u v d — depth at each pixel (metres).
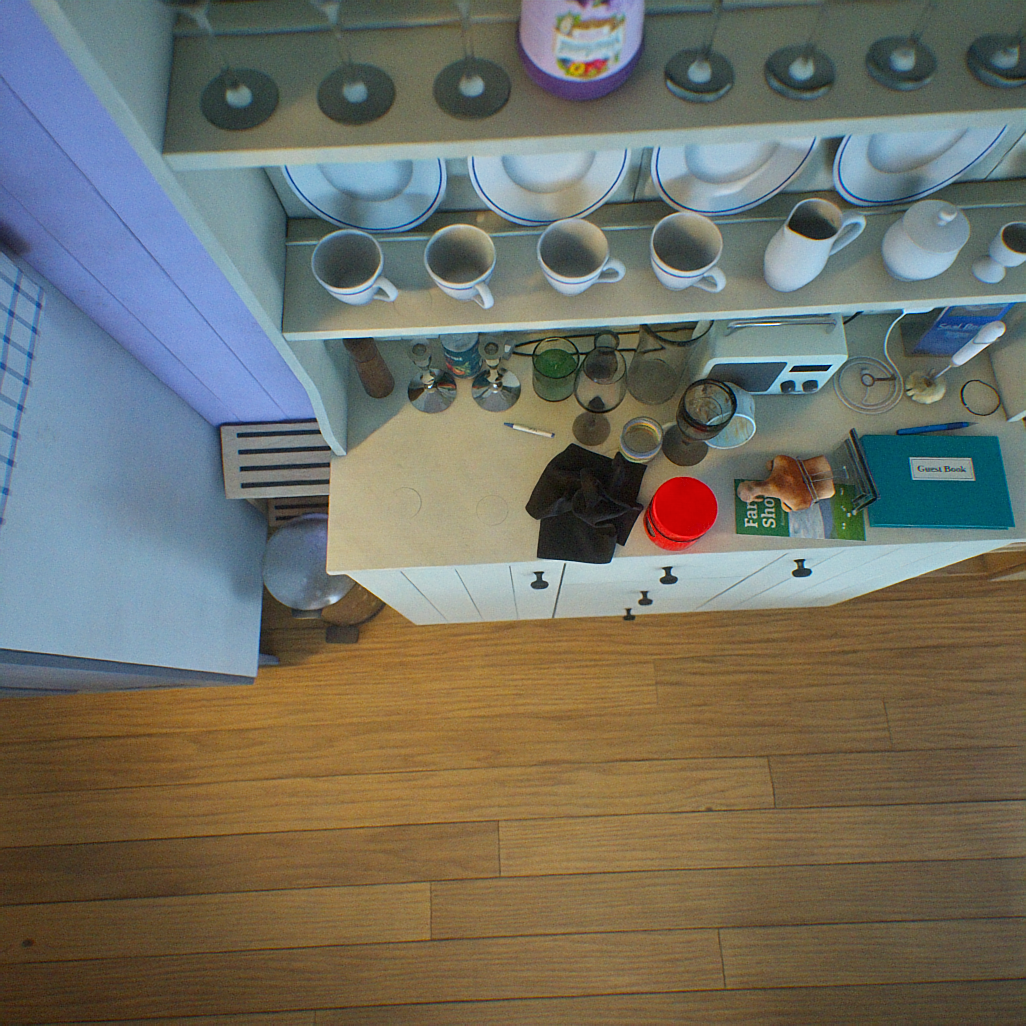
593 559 1.085
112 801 1.822
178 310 1.142
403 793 1.812
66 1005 1.690
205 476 1.530
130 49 0.548
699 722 1.850
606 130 0.586
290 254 0.892
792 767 1.814
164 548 1.344
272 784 1.826
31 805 1.824
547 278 0.827
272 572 1.606
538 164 0.820
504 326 0.863
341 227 0.903
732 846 1.761
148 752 1.856
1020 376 1.107
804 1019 1.651
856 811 1.780
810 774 1.808
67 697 1.902
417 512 1.115
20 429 0.895
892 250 0.827
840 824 1.772
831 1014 1.653
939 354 1.180
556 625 1.933
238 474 1.566
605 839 1.771
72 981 1.705
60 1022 1.684
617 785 1.807
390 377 1.151
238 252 0.738
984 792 1.788
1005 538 1.084
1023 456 1.123
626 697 1.872
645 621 1.931
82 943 1.728
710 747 1.831
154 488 1.319
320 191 0.839
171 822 1.804
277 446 1.561
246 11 0.632
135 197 0.899
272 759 1.844
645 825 1.779
